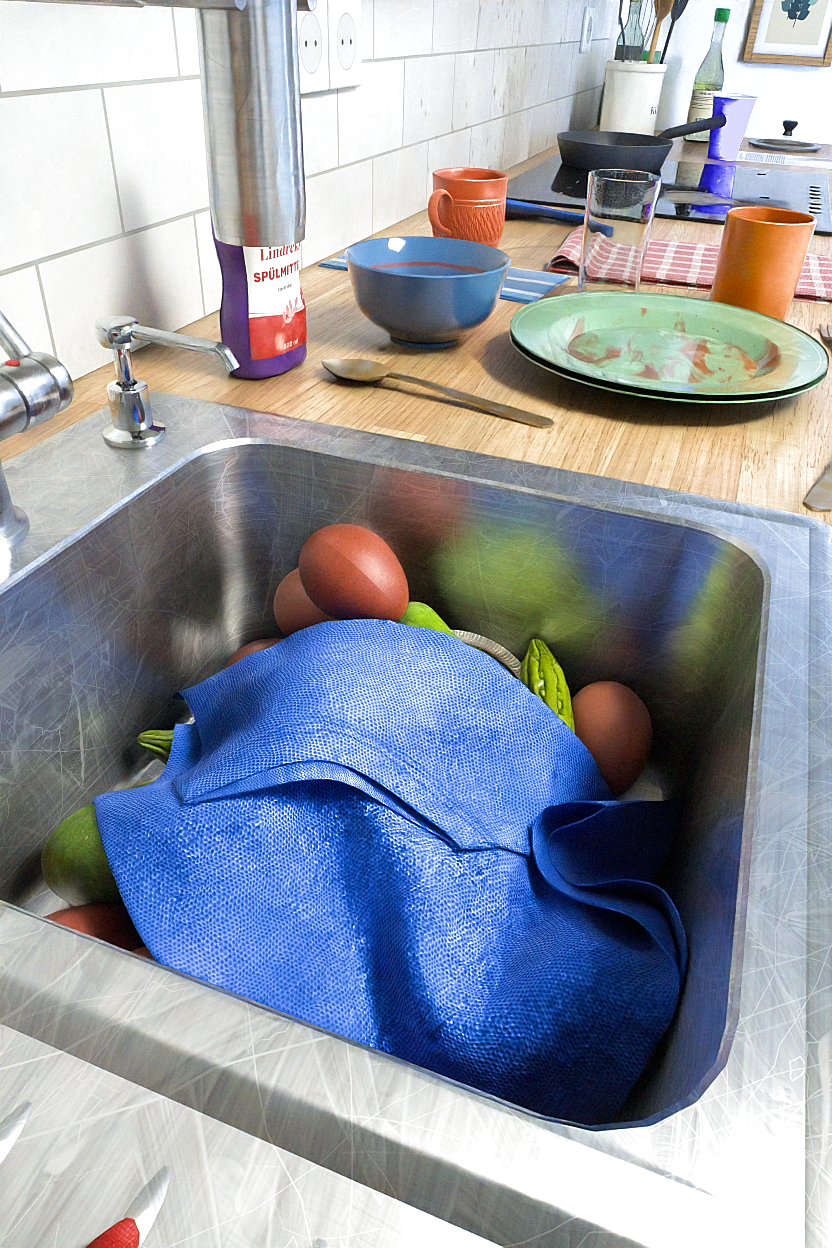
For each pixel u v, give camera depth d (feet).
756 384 2.108
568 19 5.773
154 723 1.894
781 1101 0.789
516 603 1.909
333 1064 0.801
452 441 1.968
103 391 2.133
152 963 0.884
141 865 1.297
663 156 5.216
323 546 1.716
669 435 2.042
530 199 4.360
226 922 1.293
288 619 1.880
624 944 1.226
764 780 1.120
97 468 1.773
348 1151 0.750
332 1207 0.724
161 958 1.221
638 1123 0.775
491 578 1.901
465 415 2.095
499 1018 1.180
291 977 1.264
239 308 2.123
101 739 1.730
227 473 1.938
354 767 1.389
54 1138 0.760
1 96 1.783
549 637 1.922
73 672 1.615
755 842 1.035
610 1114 1.133
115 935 1.336
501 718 1.567
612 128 6.060
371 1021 1.266
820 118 6.905
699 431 2.068
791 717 1.222
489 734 1.543
